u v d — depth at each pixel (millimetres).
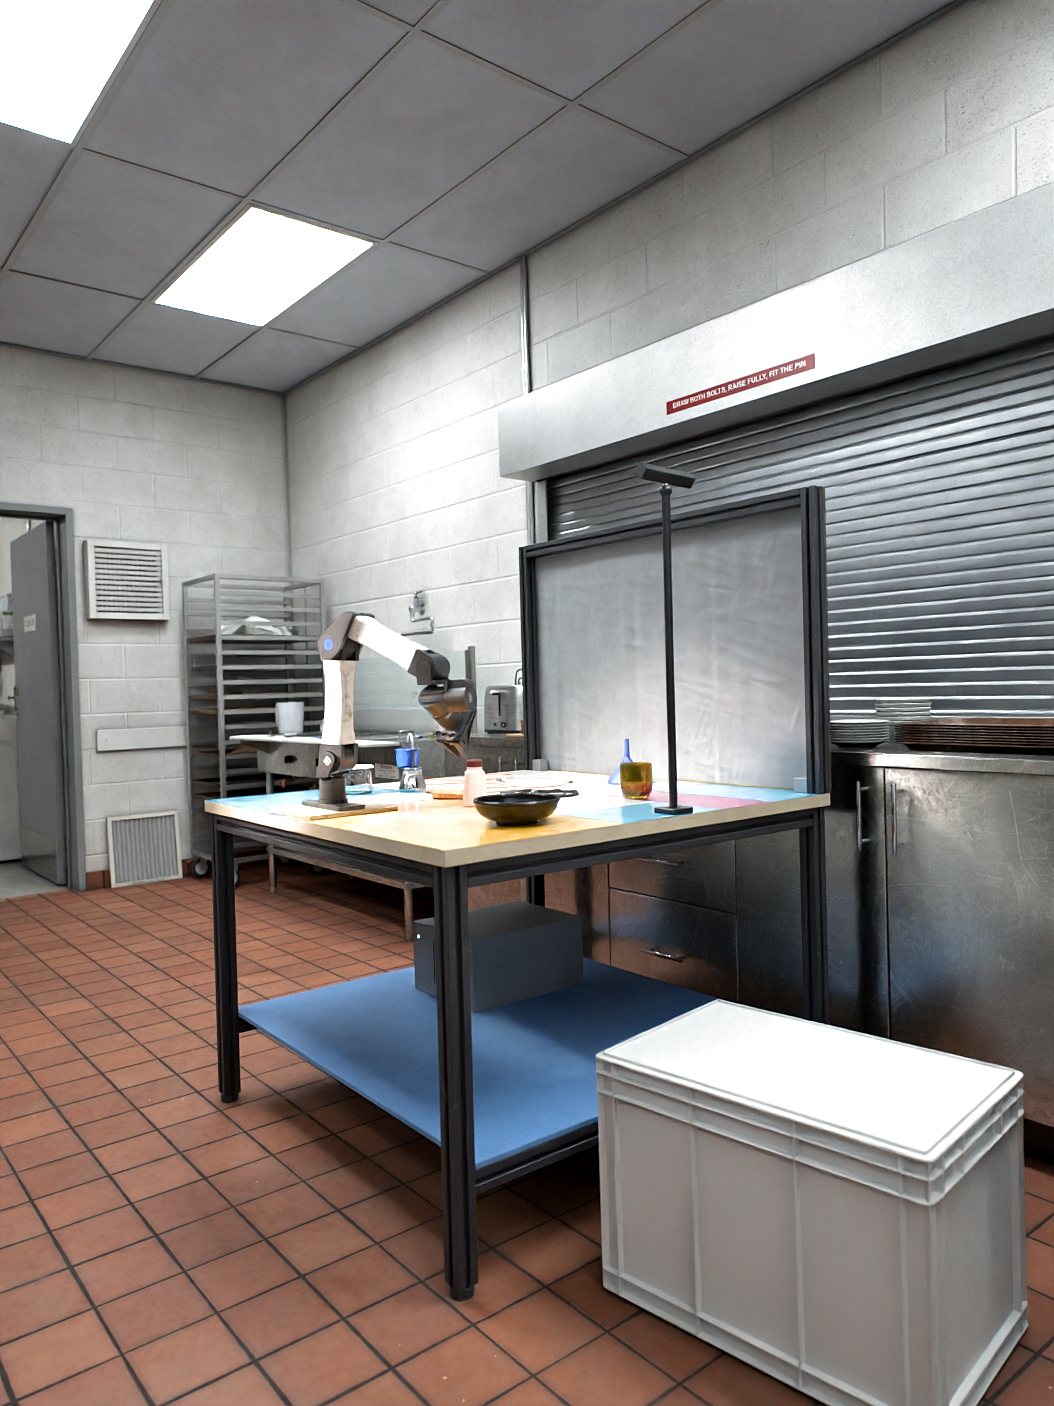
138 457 5730
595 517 4043
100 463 5598
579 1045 2310
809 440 3230
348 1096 2624
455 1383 1534
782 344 3009
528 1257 1864
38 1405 1515
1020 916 2135
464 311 4741
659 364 3409
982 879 2197
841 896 2481
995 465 2750
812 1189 1475
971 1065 1662
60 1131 2464
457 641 4877
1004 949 2164
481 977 2567
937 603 2879
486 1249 1894
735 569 2609
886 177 3006
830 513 3170
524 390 4372
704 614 2701
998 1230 1561
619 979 2815
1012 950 2150
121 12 2752
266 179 3659
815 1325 1480
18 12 2744
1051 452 2633
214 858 2608
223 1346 1637
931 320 2636
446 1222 1751
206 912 4885
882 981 2400
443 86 3132
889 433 3006
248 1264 1868
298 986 3614
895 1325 1393
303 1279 1815
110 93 3119
